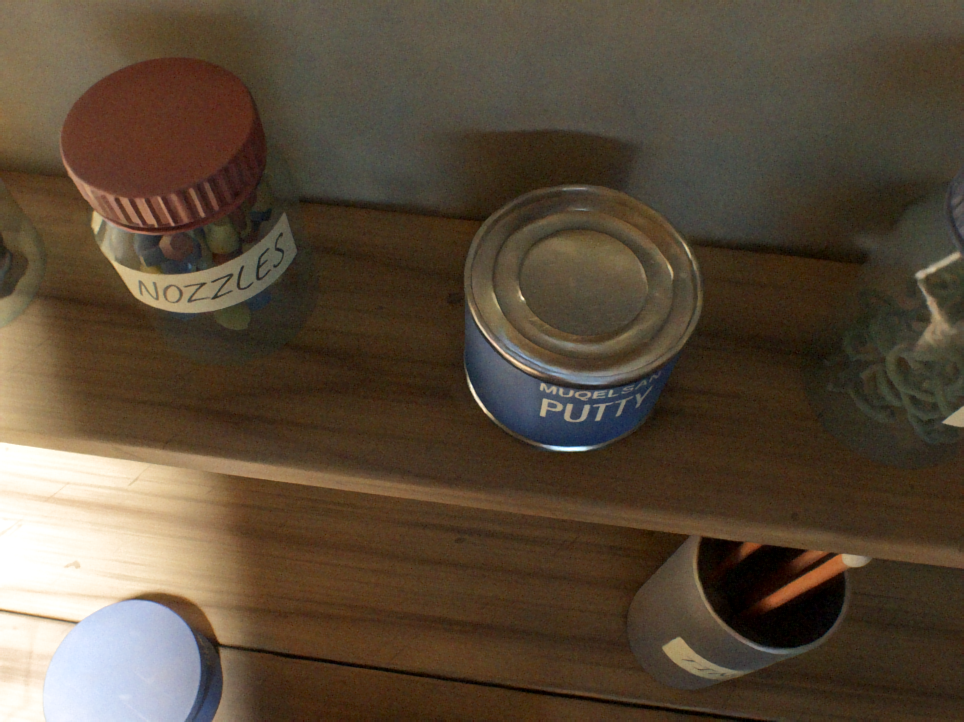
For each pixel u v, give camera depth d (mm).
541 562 632
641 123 291
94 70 304
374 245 339
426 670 591
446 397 303
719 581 598
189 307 266
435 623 608
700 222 336
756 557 527
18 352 312
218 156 231
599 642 601
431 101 295
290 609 612
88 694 512
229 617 608
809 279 332
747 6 242
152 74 248
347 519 648
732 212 328
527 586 622
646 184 320
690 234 344
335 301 324
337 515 650
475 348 269
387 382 306
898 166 292
